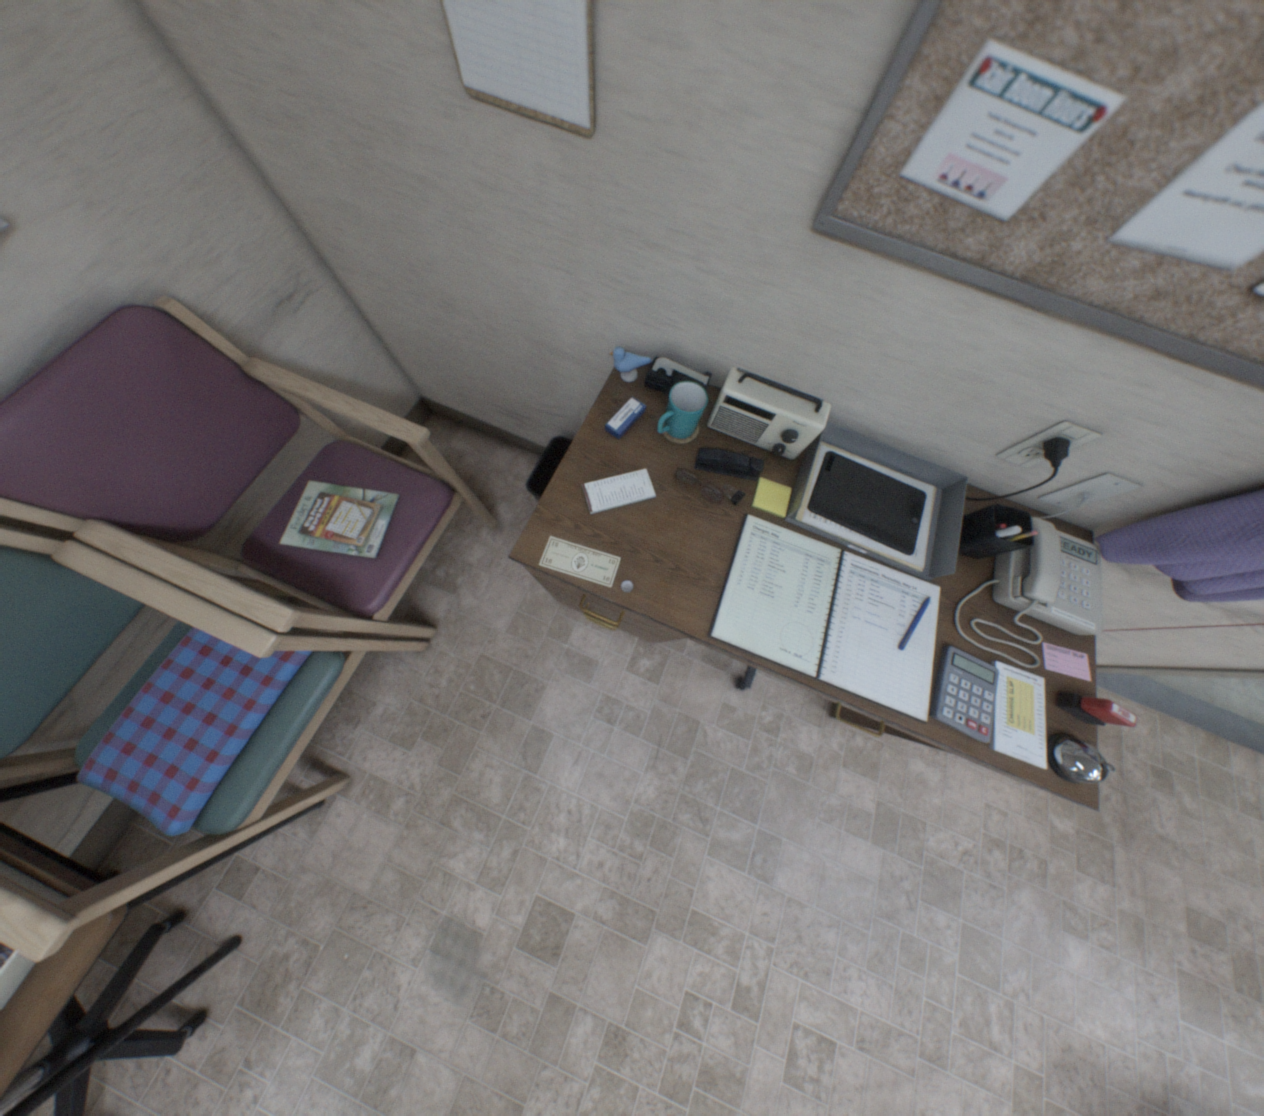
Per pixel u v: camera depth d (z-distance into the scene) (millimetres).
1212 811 1331
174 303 734
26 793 805
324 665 886
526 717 1273
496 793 1196
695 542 720
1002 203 421
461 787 1195
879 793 1274
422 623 1347
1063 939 1178
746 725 1313
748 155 478
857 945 1136
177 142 699
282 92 641
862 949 1134
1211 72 311
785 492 759
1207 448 570
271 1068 968
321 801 1147
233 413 859
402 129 618
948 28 340
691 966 1093
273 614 696
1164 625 980
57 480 668
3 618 661
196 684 819
